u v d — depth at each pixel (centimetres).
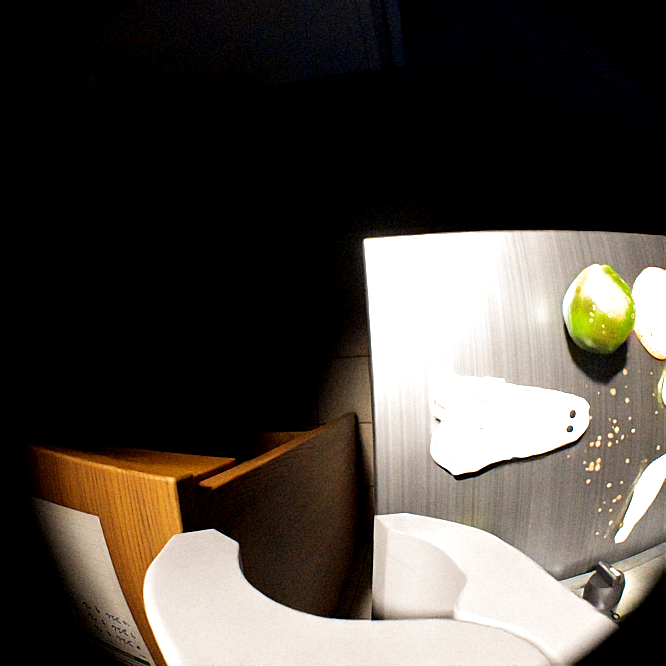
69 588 23.9
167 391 125.3
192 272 129.1
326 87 127.5
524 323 21.8
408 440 22.3
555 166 108.8
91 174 134.7
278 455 44.4
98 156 137.4
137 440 90.2
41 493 25.6
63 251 142.8
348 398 113.2
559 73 112.0
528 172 110.8
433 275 23.3
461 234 23.3
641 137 101.3
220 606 5.3
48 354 136.1
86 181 132.0
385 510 22.0
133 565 22.7
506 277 22.4
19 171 123.4
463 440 20.6
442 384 21.3
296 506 48.8
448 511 21.2
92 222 140.0
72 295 142.3
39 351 143.6
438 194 115.7
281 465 44.9
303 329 118.5
